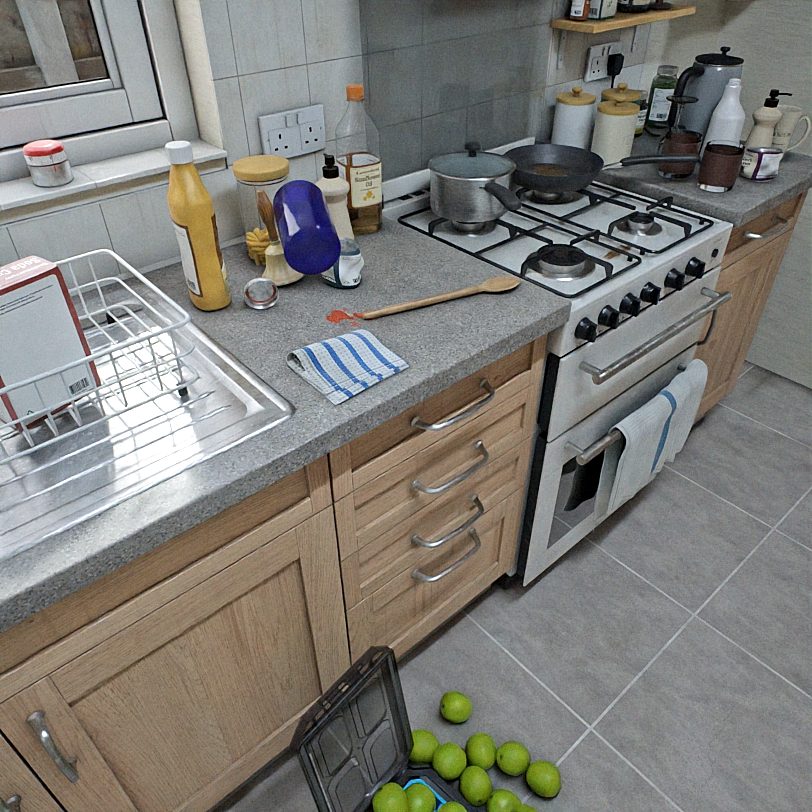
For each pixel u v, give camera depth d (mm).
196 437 865
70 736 872
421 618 1437
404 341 1039
